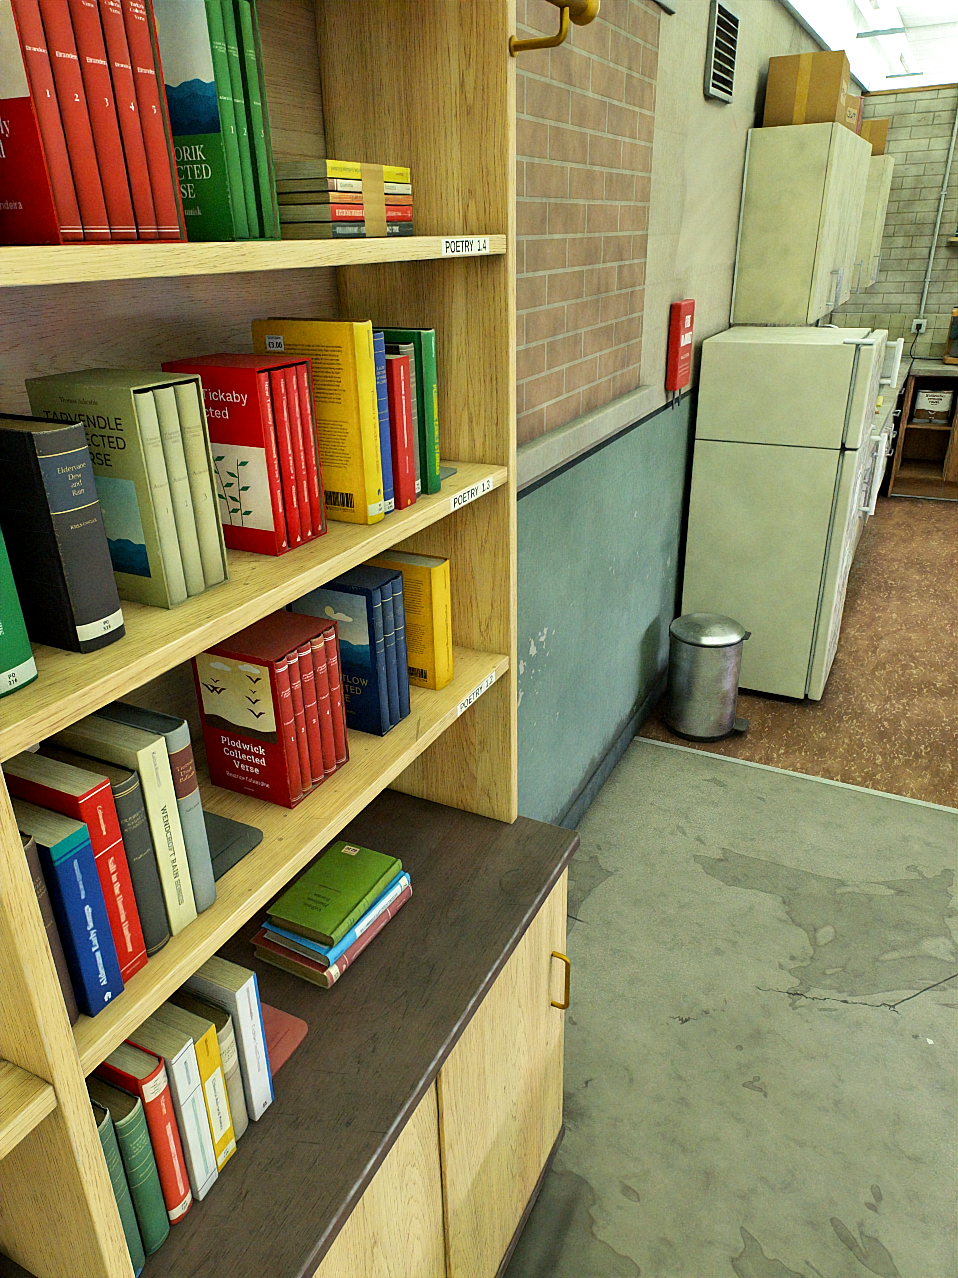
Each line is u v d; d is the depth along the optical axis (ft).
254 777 3.630
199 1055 3.166
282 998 4.147
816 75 11.360
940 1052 7.152
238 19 2.700
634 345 8.981
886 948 8.162
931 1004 7.582
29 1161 2.746
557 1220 6.006
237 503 3.243
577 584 8.693
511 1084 5.033
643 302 9.006
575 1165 6.345
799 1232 5.917
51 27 2.155
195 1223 3.231
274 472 3.159
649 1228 5.950
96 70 2.266
